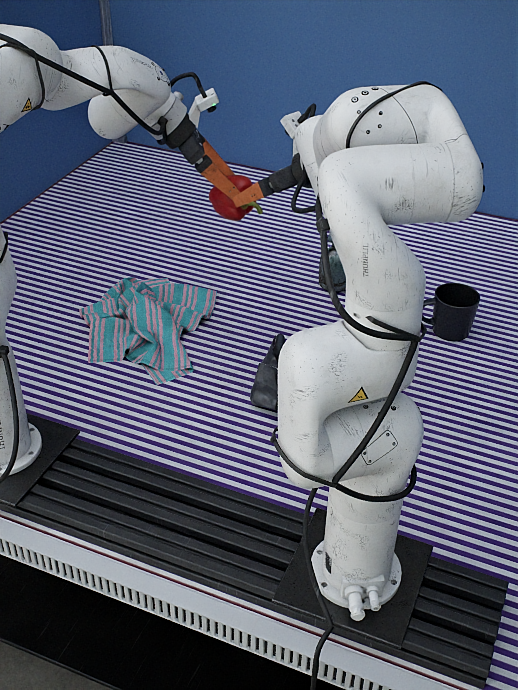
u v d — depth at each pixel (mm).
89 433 1455
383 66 2007
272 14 2043
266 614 1172
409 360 902
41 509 1267
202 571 1191
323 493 1354
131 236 1993
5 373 1229
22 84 1033
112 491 1305
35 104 1067
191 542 1220
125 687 1600
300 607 1128
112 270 1873
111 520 1253
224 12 2089
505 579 1226
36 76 1048
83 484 1306
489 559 1255
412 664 1115
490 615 1130
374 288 867
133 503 1277
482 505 1339
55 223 2036
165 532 1234
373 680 1099
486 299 1805
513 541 1282
